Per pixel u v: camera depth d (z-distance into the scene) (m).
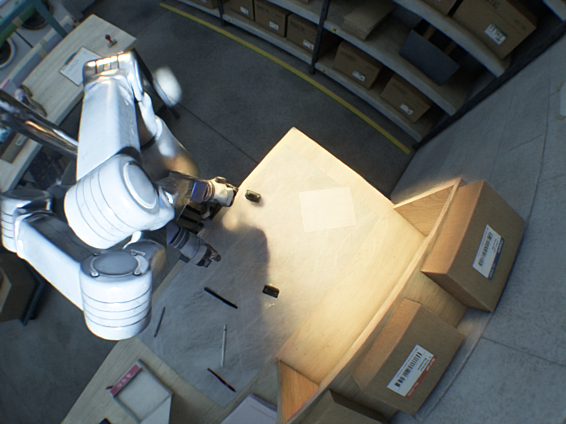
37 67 0.970
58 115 0.902
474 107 1.171
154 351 0.728
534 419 0.164
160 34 2.094
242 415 0.673
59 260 0.230
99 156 0.238
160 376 0.711
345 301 0.801
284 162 0.887
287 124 1.907
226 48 2.059
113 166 0.216
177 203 0.429
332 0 1.479
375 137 1.923
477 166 0.801
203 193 0.599
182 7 2.197
